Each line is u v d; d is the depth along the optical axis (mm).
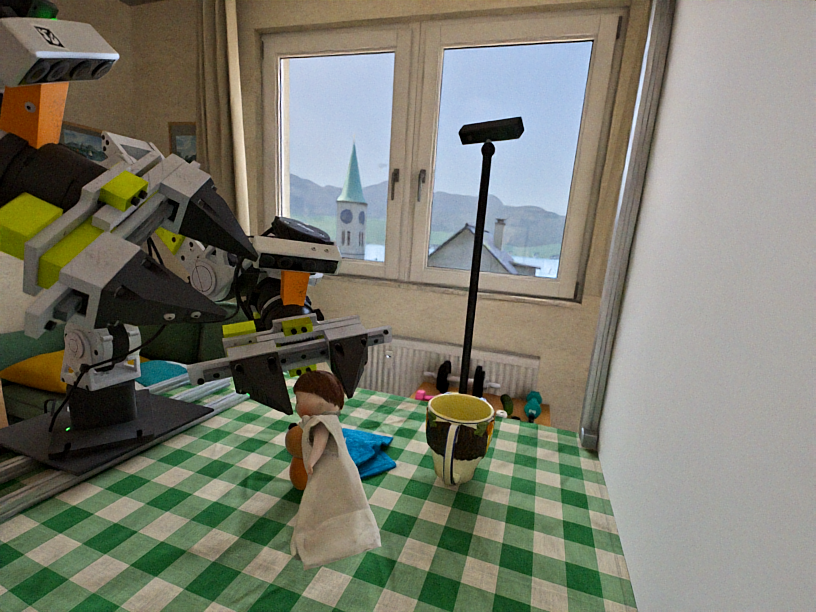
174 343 2022
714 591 268
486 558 465
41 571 395
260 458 629
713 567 275
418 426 777
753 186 295
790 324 229
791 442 214
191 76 2147
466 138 738
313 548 260
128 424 633
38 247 205
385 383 2037
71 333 579
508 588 427
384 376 2029
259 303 464
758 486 237
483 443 583
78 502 501
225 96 1977
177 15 2104
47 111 227
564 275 1799
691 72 486
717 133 378
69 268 208
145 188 265
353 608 390
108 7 2071
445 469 545
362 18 1826
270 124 2092
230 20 1877
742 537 246
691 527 318
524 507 561
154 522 480
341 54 1935
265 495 544
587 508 571
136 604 374
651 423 452
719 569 267
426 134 1864
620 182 1564
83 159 249
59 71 209
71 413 598
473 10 1687
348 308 2128
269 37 2027
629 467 515
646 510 429
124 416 635
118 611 365
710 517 290
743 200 308
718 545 273
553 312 1817
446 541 486
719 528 275
